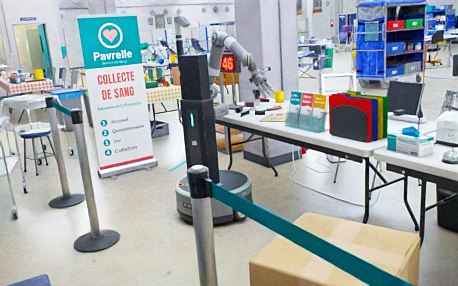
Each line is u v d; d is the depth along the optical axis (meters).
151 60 11.925
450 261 2.417
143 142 4.569
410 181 3.652
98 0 8.393
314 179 3.875
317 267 1.521
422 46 9.082
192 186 1.335
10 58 11.883
